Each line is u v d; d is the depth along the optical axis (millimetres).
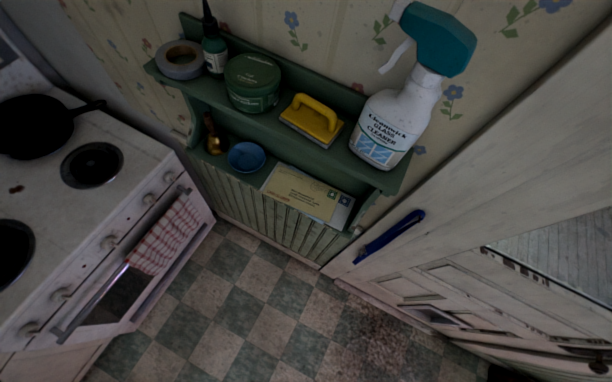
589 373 958
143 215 961
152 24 527
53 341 825
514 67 296
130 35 593
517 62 291
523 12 255
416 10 236
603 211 2232
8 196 775
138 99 862
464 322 1186
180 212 1042
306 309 1565
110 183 837
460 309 1070
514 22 265
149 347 1373
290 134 430
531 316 822
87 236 756
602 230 2135
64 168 836
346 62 393
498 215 509
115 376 1299
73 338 910
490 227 550
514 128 335
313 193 674
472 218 554
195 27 464
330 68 416
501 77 311
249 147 699
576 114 289
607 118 277
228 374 1367
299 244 1383
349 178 632
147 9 499
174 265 1368
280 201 661
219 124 716
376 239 810
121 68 742
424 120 313
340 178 651
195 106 616
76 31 694
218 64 437
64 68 952
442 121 398
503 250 1926
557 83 274
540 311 773
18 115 884
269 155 716
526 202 449
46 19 718
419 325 1601
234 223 1700
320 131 421
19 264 698
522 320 881
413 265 918
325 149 426
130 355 1347
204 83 456
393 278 1179
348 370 1448
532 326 910
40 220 757
